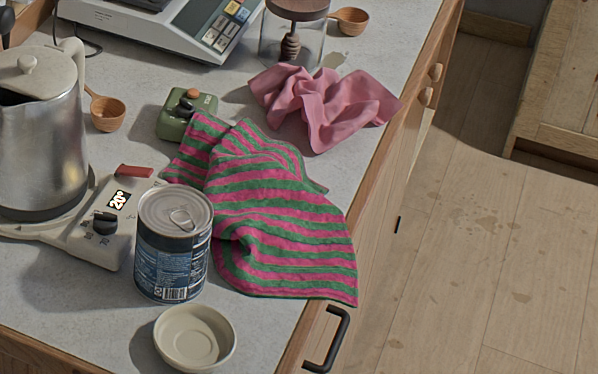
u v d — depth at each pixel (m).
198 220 1.229
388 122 1.567
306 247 1.342
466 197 2.769
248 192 1.352
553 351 2.356
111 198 1.367
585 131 2.742
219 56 1.640
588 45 2.628
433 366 2.316
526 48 3.349
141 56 1.694
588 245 2.632
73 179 1.342
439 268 2.558
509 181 2.824
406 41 1.743
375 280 2.323
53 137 1.295
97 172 1.436
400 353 2.344
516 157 2.907
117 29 1.699
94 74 1.651
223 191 1.355
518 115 2.795
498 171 2.857
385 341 2.371
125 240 1.307
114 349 1.210
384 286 2.507
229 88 1.627
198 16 1.693
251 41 1.735
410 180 2.821
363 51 1.717
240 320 1.249
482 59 3.295
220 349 1.202
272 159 1.381
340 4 1.835
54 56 1.330
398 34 1.760
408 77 1.668
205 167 1.462
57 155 1.309
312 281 1.295
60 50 1.350
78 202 1.373
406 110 1.590
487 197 2.771
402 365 2.317
